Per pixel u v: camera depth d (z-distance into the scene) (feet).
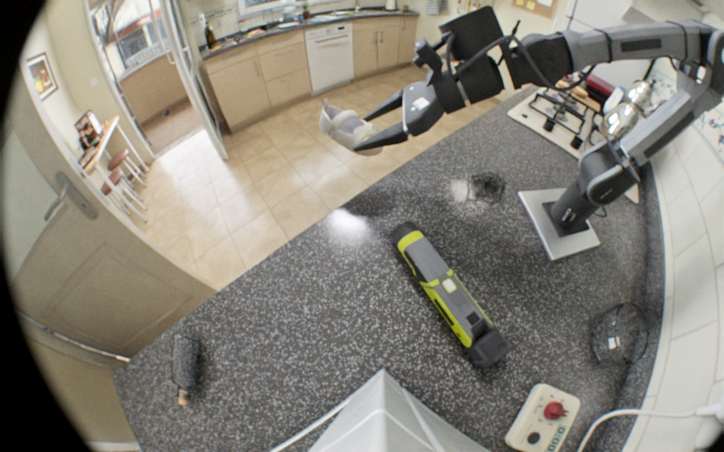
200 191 4.778
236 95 5.616
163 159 5.527
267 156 5.766
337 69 7.826
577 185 1.051
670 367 0.351
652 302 0.762
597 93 2.896
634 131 0.711
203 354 0.631
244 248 3.955
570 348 0.757
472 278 1.019
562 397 0.558
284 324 0.813
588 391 0.587
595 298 0.916
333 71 7.758
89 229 0.870
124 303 1.430
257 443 0.431
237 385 0.588
